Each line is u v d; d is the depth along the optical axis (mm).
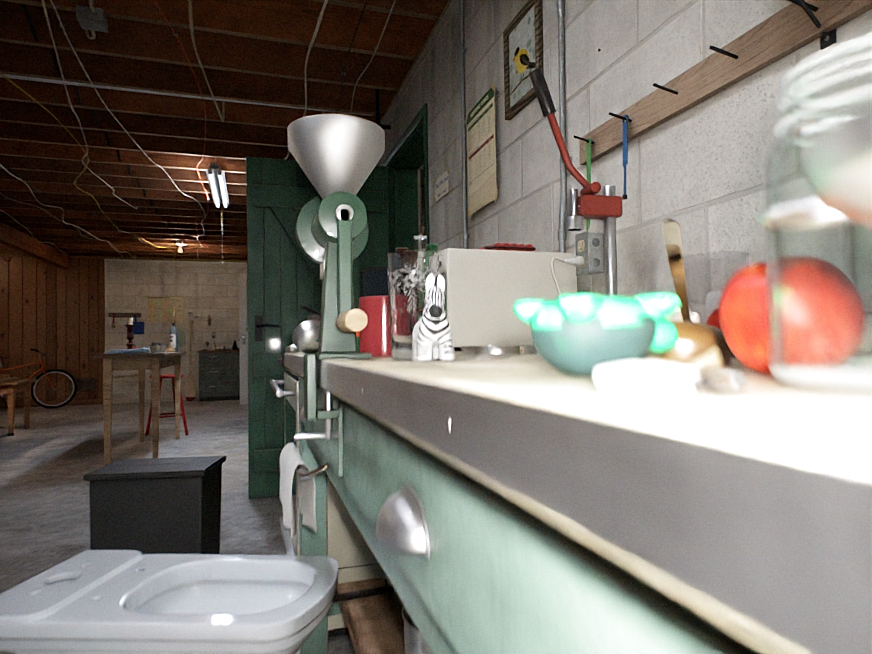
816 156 133
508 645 306
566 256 1557
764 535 115
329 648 1802
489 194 2155
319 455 1281
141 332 10075
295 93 3815
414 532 446
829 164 128
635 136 1364
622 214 1432
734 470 122
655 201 1317
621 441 158
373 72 3552
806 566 107
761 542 116
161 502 2112
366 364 601
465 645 368
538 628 274
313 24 3050
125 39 3166
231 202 6392
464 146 2437
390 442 561
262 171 3605
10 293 9586
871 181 122
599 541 171
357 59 3526
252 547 2708
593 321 309
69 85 3809
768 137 1035
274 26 2993
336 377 680
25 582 1323
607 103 1489
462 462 276
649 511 147
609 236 1314
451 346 648
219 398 10090
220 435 6127
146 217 7263
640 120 1332
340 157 834
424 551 445
